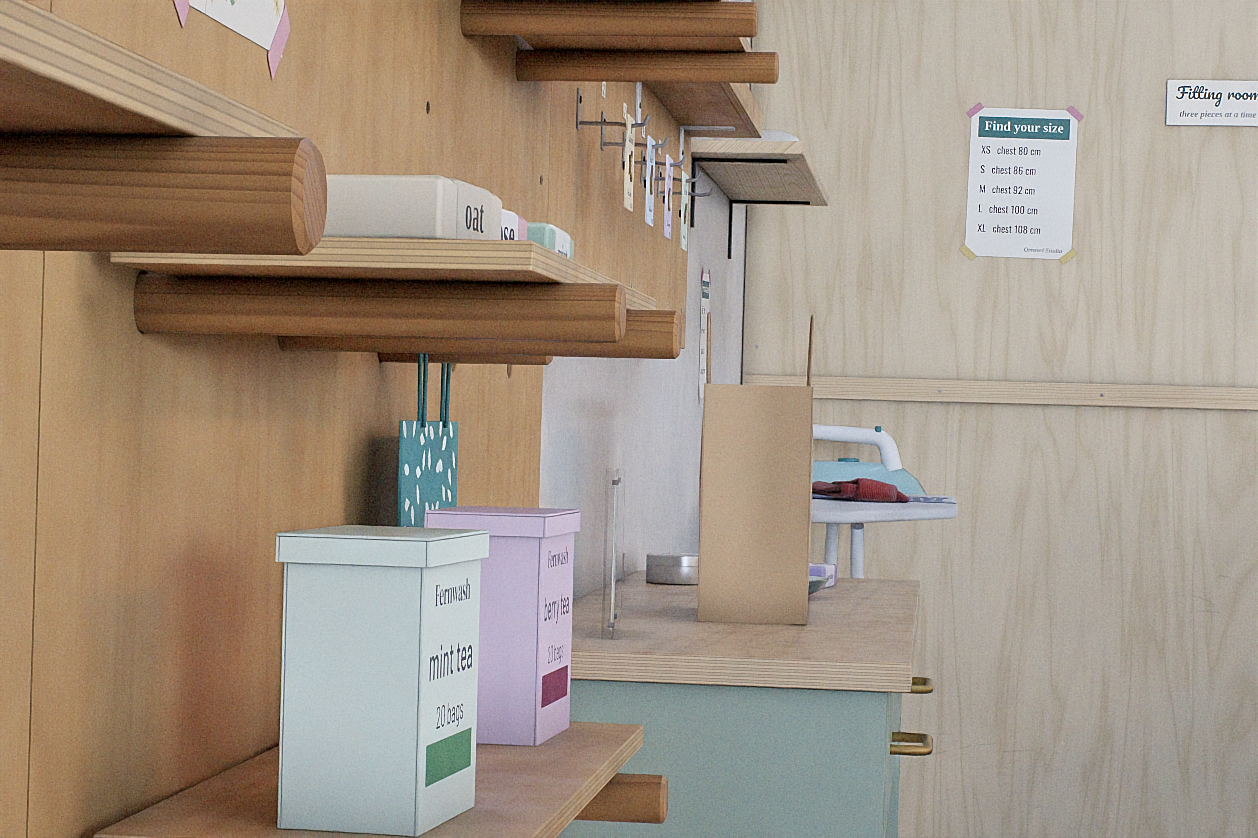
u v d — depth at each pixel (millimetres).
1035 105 4992
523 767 1210
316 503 1383
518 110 2001
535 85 2081
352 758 1006
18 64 428
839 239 5037
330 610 1009
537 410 2140
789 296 5049
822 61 5043
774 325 5052
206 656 1181
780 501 2519
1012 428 4994
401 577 1003
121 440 1049
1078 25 4983
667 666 2159
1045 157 4988
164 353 1104
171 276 1068
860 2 5035
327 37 1378
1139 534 4963
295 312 1053
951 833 5004
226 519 1208
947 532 5008
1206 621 4947
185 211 520
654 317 1271
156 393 1094
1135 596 4963
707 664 2155
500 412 1958
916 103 5020
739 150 3859
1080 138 4981
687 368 3975
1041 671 4985
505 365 1975
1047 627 4984
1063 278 4983
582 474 2824
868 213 5030
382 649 1004
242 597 1240
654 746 2170
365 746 1005
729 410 2522
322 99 1371
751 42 5084
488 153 1875
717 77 1968
